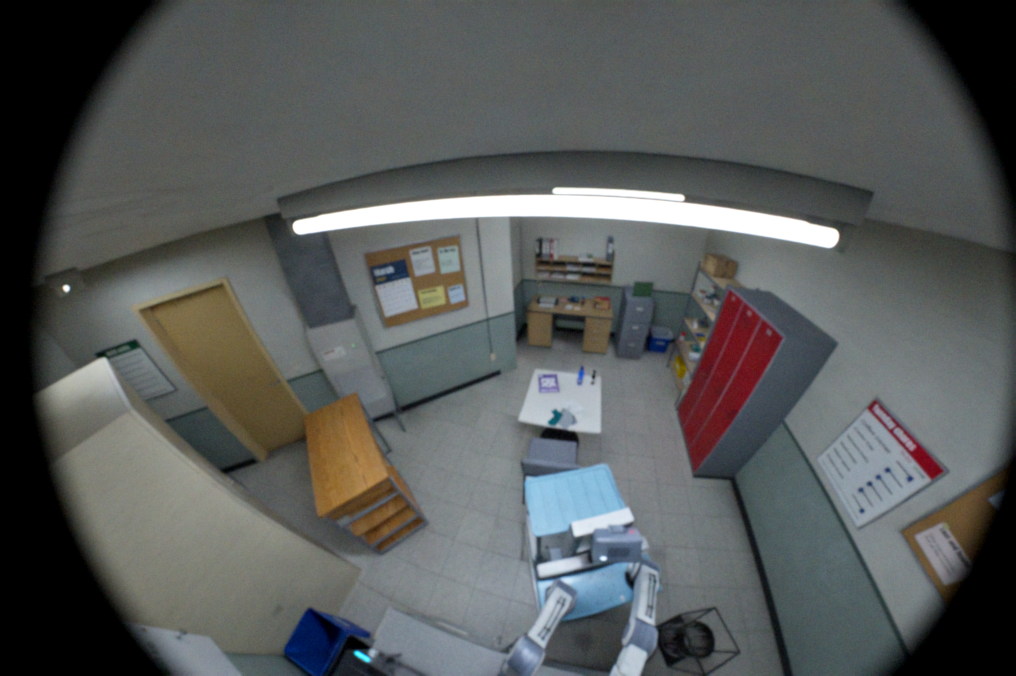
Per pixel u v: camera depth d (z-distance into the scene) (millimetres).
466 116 152
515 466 2486
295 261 1604
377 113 120
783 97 78
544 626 571
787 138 131
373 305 2370
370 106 108
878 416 863
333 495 1274
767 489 1602
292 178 274
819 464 1177
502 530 1931
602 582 856
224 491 757
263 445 2324
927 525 506
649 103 121
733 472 2059
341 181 426
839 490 989
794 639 878
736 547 1599
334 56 58
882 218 675
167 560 488
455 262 2633
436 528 1921
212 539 666
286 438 2467
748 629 1097
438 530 1908
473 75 90
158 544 475
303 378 2244
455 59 75
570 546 827
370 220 474
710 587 1392
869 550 714
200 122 65
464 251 2643
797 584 1039
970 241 465
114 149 51
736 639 1067
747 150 196
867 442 896
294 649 848
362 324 2299
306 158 188
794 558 1141
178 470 595
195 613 517
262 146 122
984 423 405
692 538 1737
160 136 60
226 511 749
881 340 907
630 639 500
